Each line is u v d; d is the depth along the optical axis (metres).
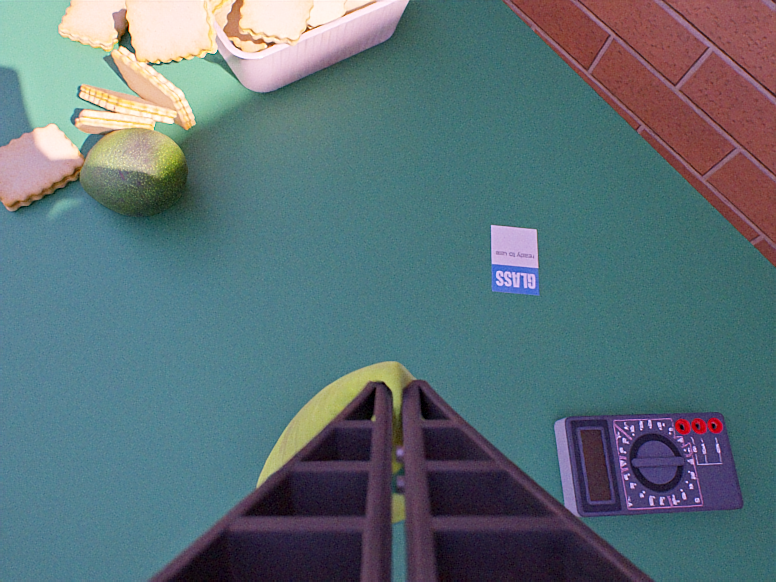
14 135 0.488
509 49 0.583
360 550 0.080
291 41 0.464
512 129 0.550
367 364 0.457
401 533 0.418
